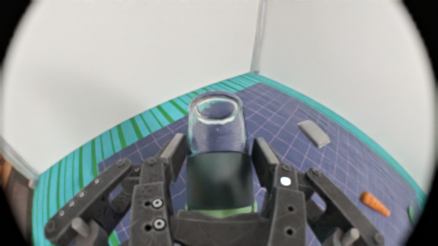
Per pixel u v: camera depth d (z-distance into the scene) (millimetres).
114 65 267
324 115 461
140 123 375
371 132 347
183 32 360
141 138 327
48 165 177
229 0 377
